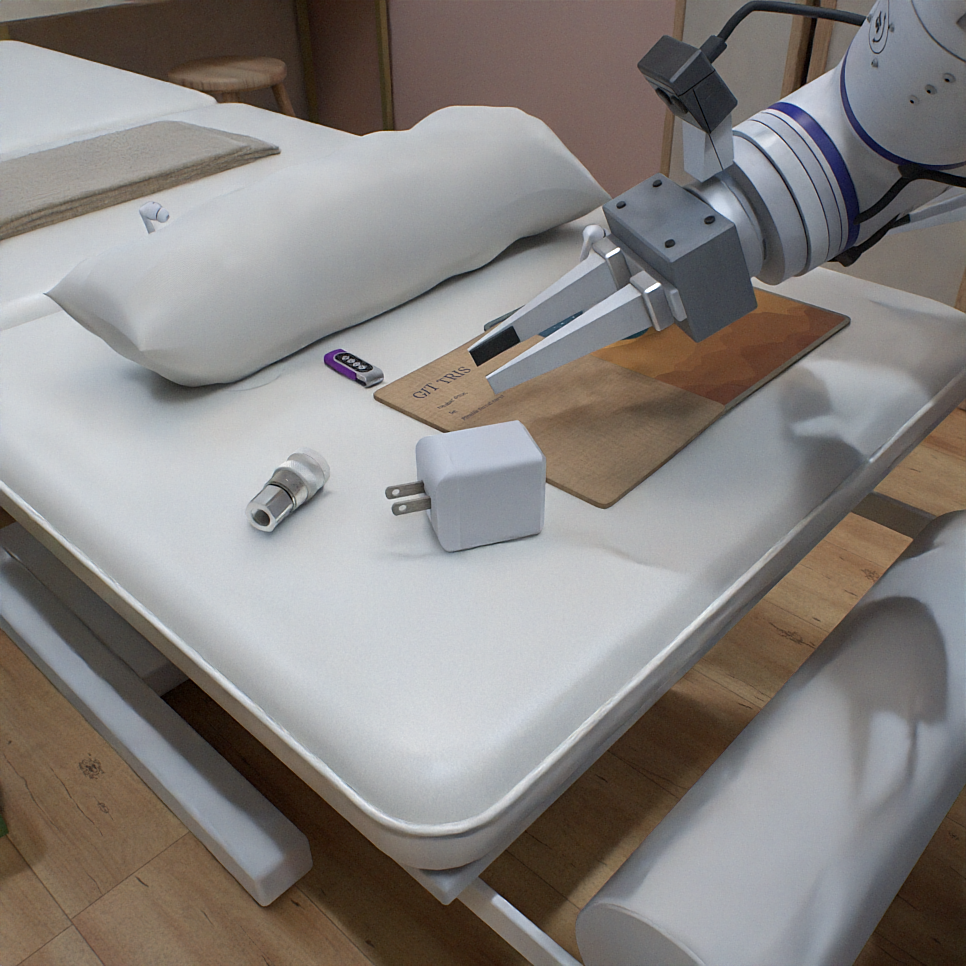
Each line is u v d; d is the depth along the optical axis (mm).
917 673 659
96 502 606
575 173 899
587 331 567
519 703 468
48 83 1529
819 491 634
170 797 1071
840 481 653
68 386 722
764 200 544
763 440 655
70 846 1100
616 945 548
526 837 1106
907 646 677
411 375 721
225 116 1353
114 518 592
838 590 1449
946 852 1085
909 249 1802
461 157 806
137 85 1514
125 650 1246
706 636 570
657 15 2150
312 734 469
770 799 574
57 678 1220
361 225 738
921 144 501
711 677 1307
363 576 541
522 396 694
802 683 670
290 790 1162
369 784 446
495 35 2487
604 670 496
